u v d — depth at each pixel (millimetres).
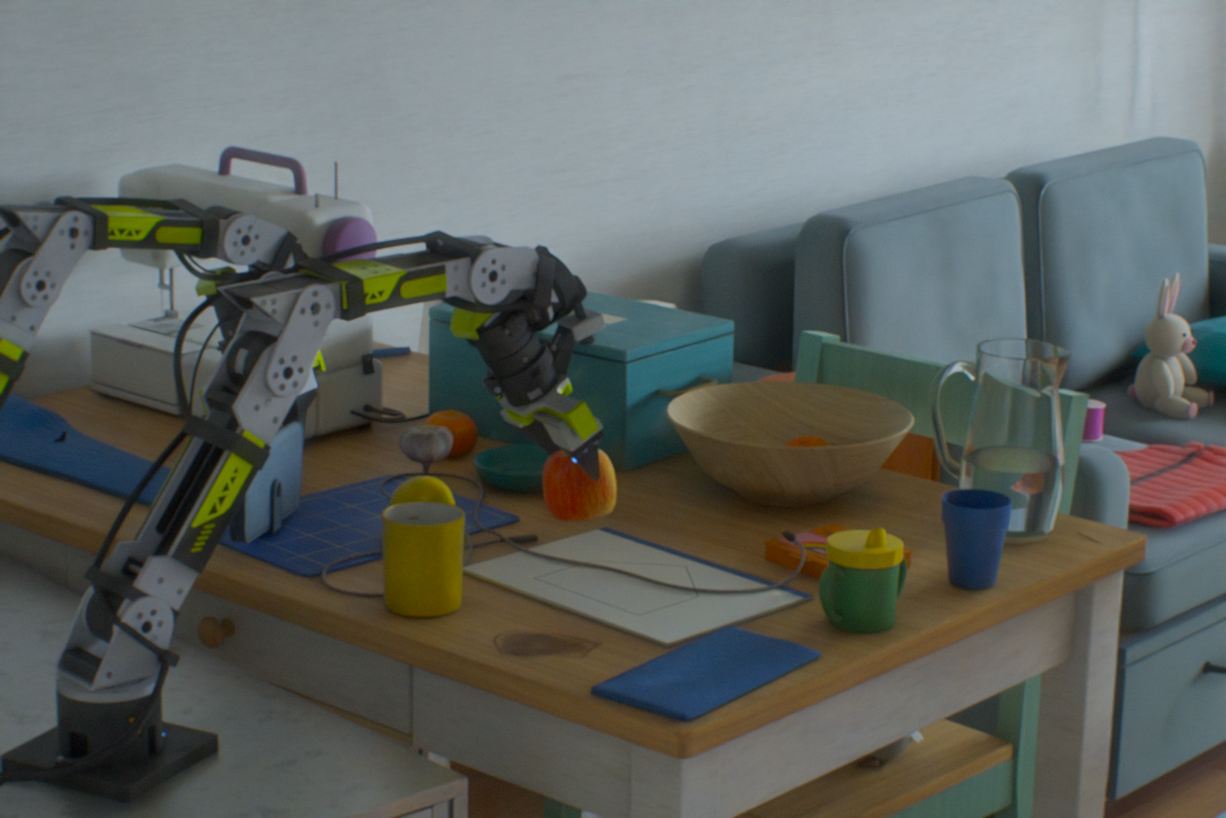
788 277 4398
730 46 4405
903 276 4344
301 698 2680
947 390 3297
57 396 3474
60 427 3295
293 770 2509
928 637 2719
